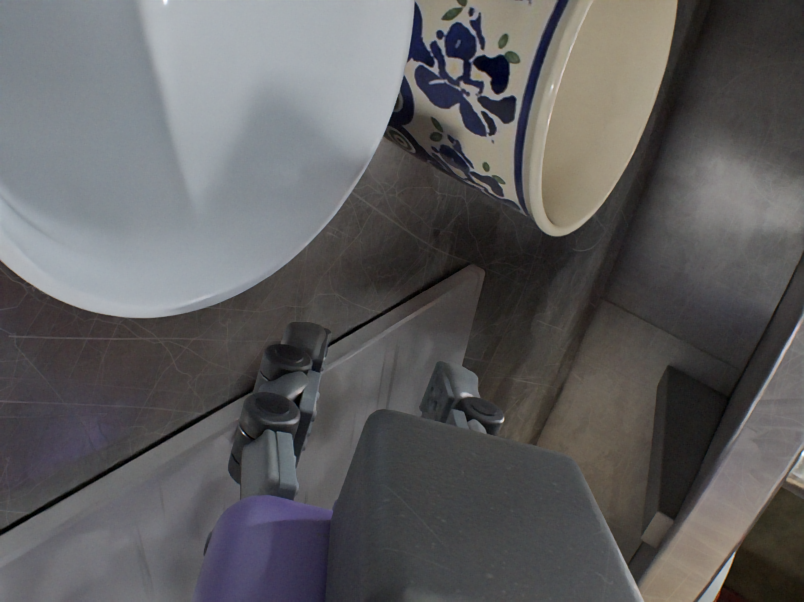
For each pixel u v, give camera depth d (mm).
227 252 120
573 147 214
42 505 195
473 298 372
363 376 307
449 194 319
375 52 124
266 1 135
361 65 126
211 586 74
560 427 782
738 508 374
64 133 135
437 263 343
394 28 121
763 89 562
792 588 2276
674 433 547
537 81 140
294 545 82
